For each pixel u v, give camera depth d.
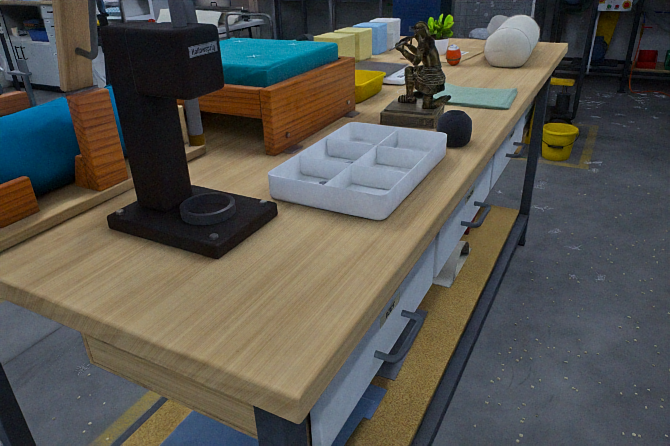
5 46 3.076
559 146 3.202
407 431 1.265
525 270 2.192
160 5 4.655
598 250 2.315
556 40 5.242
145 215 0.729
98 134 0.793
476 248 2.021
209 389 0.643
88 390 1.661
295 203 0.799
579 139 3.630
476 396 1.587
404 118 1.119
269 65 0.965
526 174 2.223
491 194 2.873
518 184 2.981
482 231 2.139
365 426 1.282
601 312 1.927
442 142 0.916
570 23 5.285
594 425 1.477
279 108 0.966
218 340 0.520
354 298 0.576
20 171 0.750
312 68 1.095
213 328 0.537
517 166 3.223
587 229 2.488
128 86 0.657
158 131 0.685
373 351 0.697
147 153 0.694
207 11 3.983
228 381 0.489
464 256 1.971
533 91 1.386
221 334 0.529
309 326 0.535
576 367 1.682
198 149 0.993
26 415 1.576
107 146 0.811
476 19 4.968
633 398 1.559
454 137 0.983
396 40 2.031
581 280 2.114
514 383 1.629
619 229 2.478
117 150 0.830
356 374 0.655
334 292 0.587
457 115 0.978
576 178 3.031
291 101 0.997
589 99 4.546
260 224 0.725
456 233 1.011
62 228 0.749
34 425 1.541
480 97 1.291
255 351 0.504
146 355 0.541
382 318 0.703
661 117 4.021
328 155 0.963
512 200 2.797
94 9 0.697
